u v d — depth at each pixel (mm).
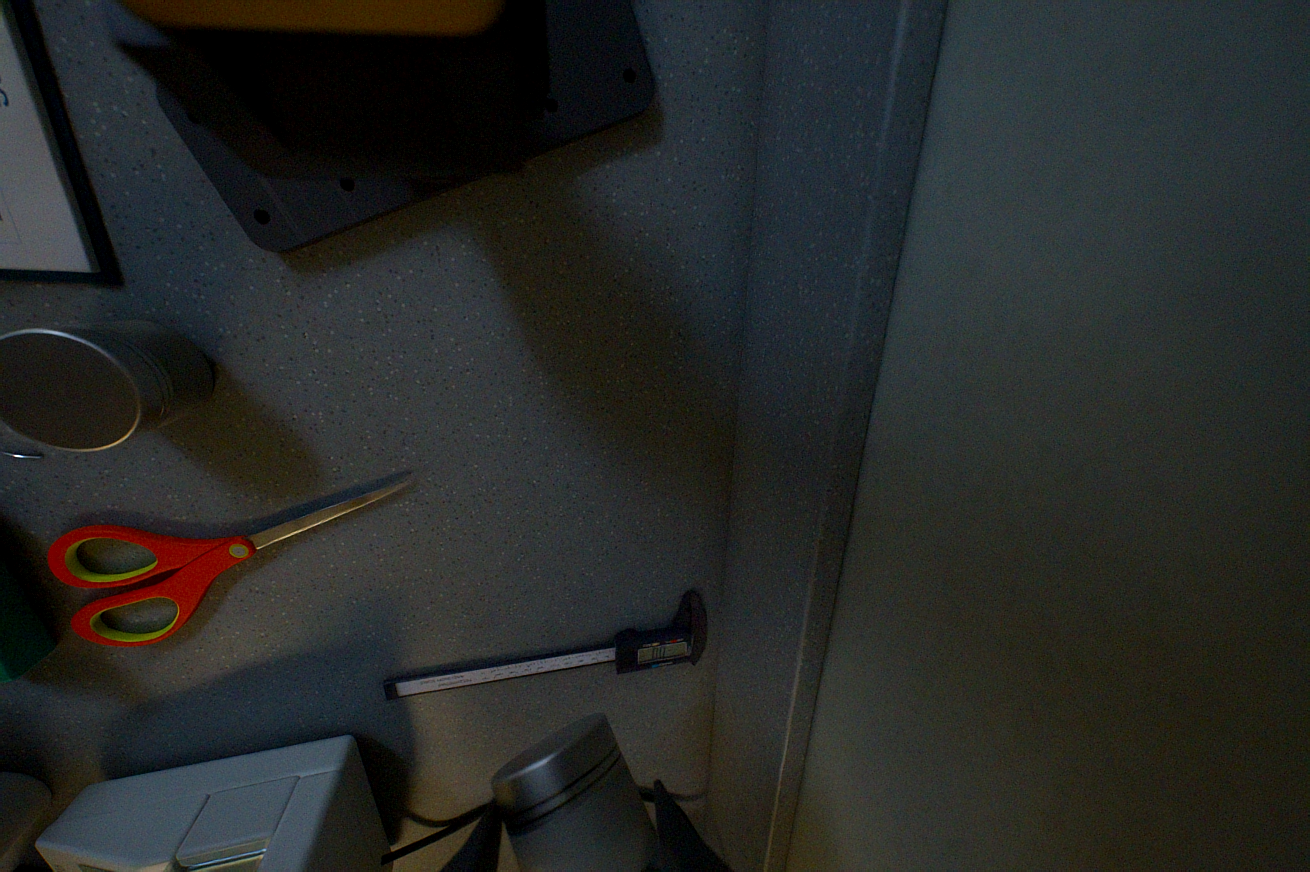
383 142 111
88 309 210
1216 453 105
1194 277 106
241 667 289
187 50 79
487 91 97
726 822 393
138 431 192
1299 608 95
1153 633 119
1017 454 148
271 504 258
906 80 160
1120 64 115
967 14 151
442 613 307
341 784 291
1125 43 114
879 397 204
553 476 290
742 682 332
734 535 323
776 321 245
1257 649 102
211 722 298
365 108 103
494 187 228
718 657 377
